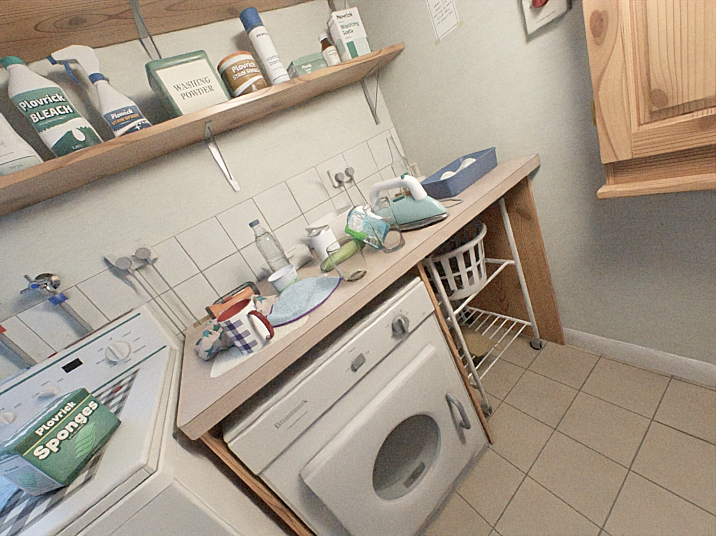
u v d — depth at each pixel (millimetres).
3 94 741
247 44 1019
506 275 1318
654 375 1026
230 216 1044
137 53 868
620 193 715
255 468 587
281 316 646
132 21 789
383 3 1076
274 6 1030
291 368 666
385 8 1080
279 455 625
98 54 824
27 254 793
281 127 1110
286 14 1076
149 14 794
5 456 385
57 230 819
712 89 528
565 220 1005
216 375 581
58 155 711
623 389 1031
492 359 1394
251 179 1073
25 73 671
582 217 957
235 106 821
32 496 437
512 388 1222
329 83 1064
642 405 964
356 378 696
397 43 1123
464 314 1660
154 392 574
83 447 447
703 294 822
